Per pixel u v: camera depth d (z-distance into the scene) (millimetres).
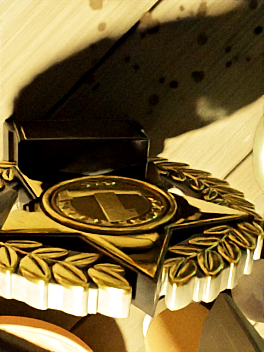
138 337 385
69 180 253
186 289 193
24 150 271
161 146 334
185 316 347
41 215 221
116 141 284
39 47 291
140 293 190
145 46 308
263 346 139
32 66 294
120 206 233
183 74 321
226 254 209
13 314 348
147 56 310
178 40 312
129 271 192
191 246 212
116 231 211
